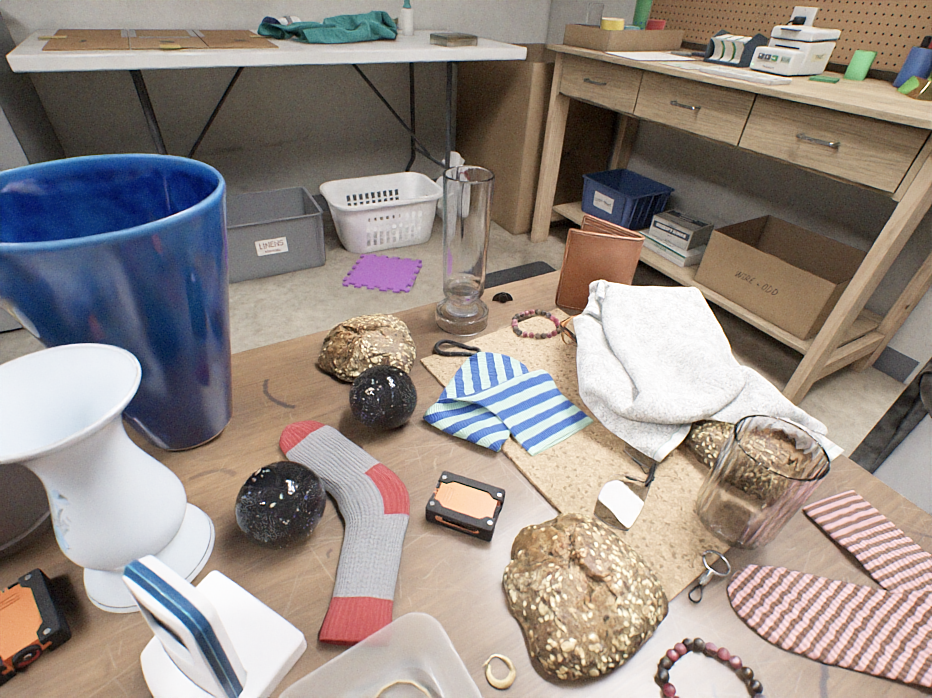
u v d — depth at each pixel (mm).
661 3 2170
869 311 1812
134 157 410
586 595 331
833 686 327
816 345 1476
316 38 1861
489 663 329
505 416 494
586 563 341
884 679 332
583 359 514
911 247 1672
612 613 325
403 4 2448
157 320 345
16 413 287
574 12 2681
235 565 375
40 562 370
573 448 479
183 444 451
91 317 319
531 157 2443
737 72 1562
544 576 345
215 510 412
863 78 1567
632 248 613
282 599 356
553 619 330
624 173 2498
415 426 499
